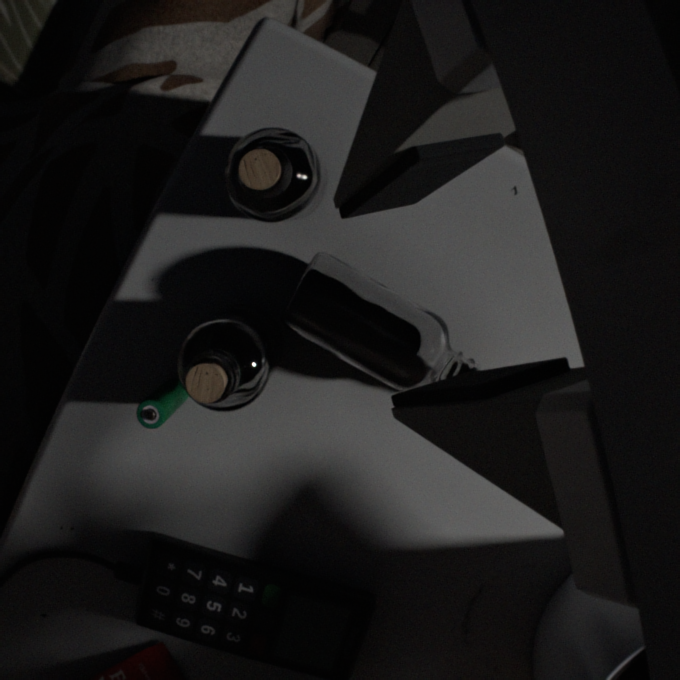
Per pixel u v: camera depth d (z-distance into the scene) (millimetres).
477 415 101
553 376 106
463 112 92
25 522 431
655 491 57
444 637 430
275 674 439
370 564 425
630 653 320
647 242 51
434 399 117
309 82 387
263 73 387
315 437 415
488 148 107
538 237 394
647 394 55
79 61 702
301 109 389
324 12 736
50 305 638
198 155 395
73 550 432
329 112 389
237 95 389
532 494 91
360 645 420
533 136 60
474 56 73
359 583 427
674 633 57
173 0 657
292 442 416
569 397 75
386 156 107
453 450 111
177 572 416
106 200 678
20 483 682
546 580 422
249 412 415
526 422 88
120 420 419
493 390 103
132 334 411
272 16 679
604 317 58
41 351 622
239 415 415
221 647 422
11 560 436
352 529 422
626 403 58
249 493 422
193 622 420
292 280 403
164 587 418
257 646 421
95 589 436
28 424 619
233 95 389
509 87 61
